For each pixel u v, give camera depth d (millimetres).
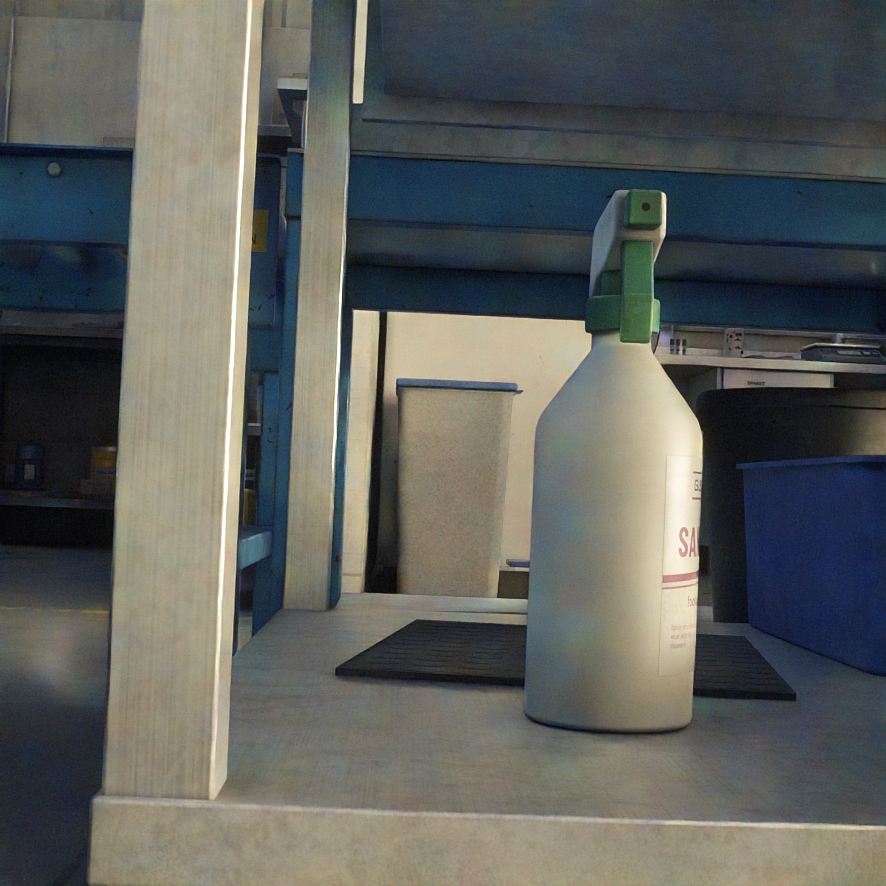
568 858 480
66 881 1079
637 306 650
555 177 1324
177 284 487
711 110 1222
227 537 490
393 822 479
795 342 6634
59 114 6580
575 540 659
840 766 591
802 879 482
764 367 5925
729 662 921
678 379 6568
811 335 6602
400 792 507
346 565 3159
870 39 1014
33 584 3946
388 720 664
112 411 6539
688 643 669
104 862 475
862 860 483
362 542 3162
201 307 487
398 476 3495
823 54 1054
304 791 502
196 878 476
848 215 1330
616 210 654
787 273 1888
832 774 573
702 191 1327
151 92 489
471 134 1323
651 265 654
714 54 1067
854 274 1870
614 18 997
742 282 1983
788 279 1938
